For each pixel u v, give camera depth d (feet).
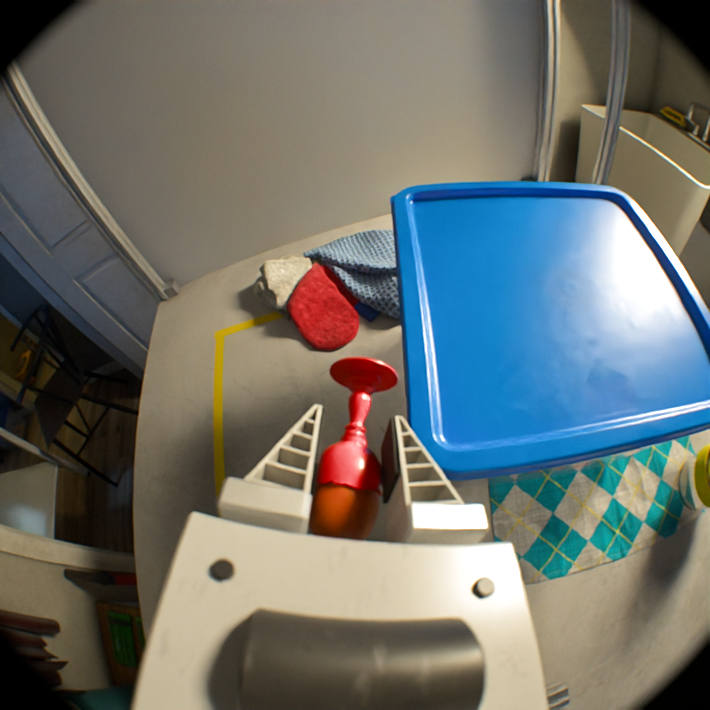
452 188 0.997
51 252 2.352
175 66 1.003
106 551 2.502
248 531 0.254
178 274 2.112
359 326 1.650
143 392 1.736
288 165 1.677
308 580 0.226
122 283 3.010
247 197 1.785
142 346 3.907
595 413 0.564
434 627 0.178
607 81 2.237
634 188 2.291
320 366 1.572
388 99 1.433
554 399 0.603
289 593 0.213
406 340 0.715
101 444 4.714
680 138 2.065
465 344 0.716
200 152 1.459
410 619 0.205
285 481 0.363
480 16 0.995
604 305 0.686
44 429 3.220
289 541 0.255
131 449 4.530
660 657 0.478
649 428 0.482
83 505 4.102
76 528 3.870
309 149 1.620
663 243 0.708
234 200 1.778
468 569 0.250
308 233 2.116
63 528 3.892
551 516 1.003
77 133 1.052
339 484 0.427
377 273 1.681
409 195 1.018
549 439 0.538
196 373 1.716
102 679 1.294
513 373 0.655
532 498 1.060
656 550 0.773
